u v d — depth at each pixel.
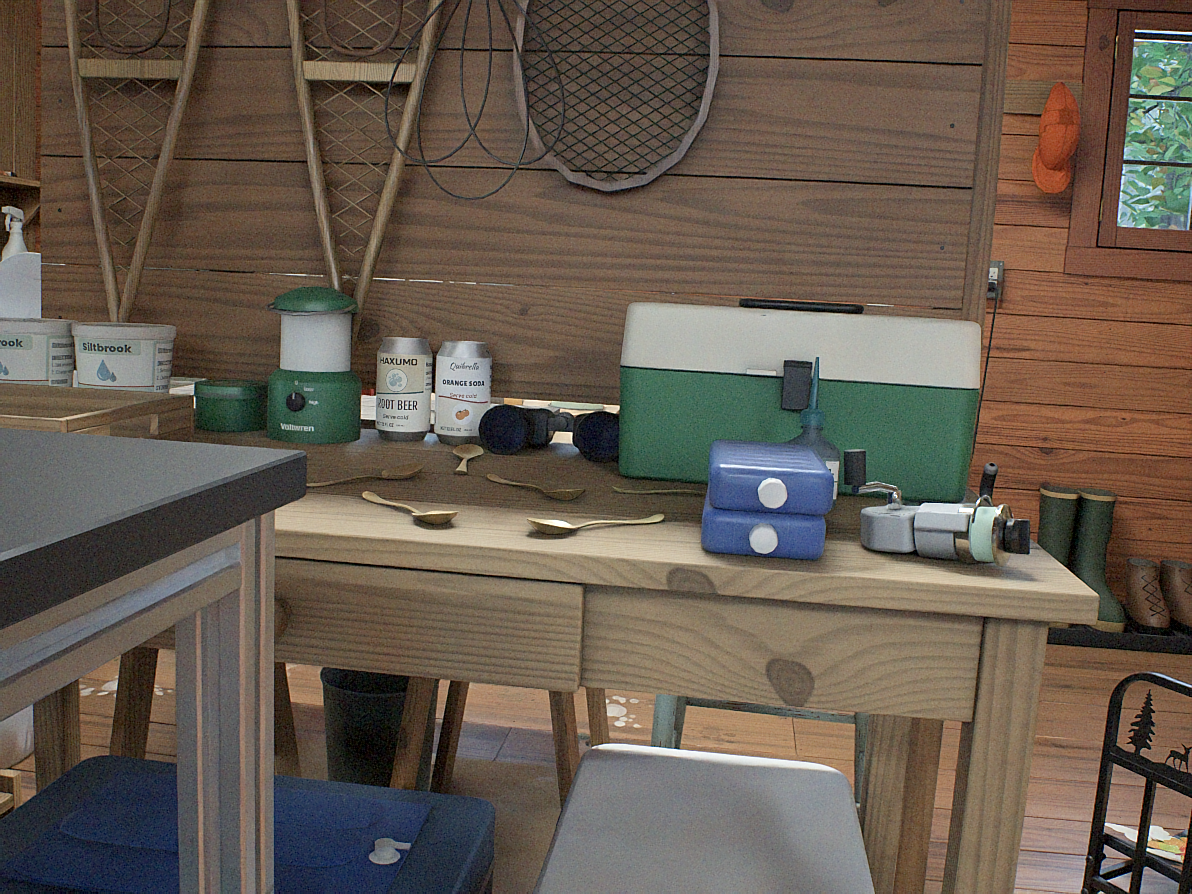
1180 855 1.707
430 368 1.318
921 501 1.019
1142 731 1.605
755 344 1.086
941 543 0.815
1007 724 0.792
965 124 1.267
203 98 1.387
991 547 0.794
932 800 1.397
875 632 0.803
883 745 1.300
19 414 1.174
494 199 1.353
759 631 0.814
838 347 1.073
